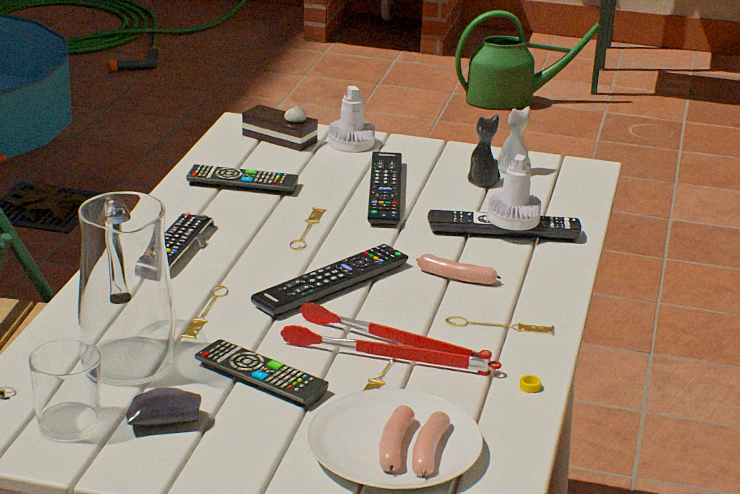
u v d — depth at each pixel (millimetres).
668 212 4000
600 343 3352
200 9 5443
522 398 1782
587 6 5258
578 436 3011
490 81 4599
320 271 2011
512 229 2145
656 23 5225
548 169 2409
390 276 2052
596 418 3074
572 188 2345
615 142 4439
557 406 1769
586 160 2449
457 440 1678
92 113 4487
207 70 4864
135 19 5254
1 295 3448
